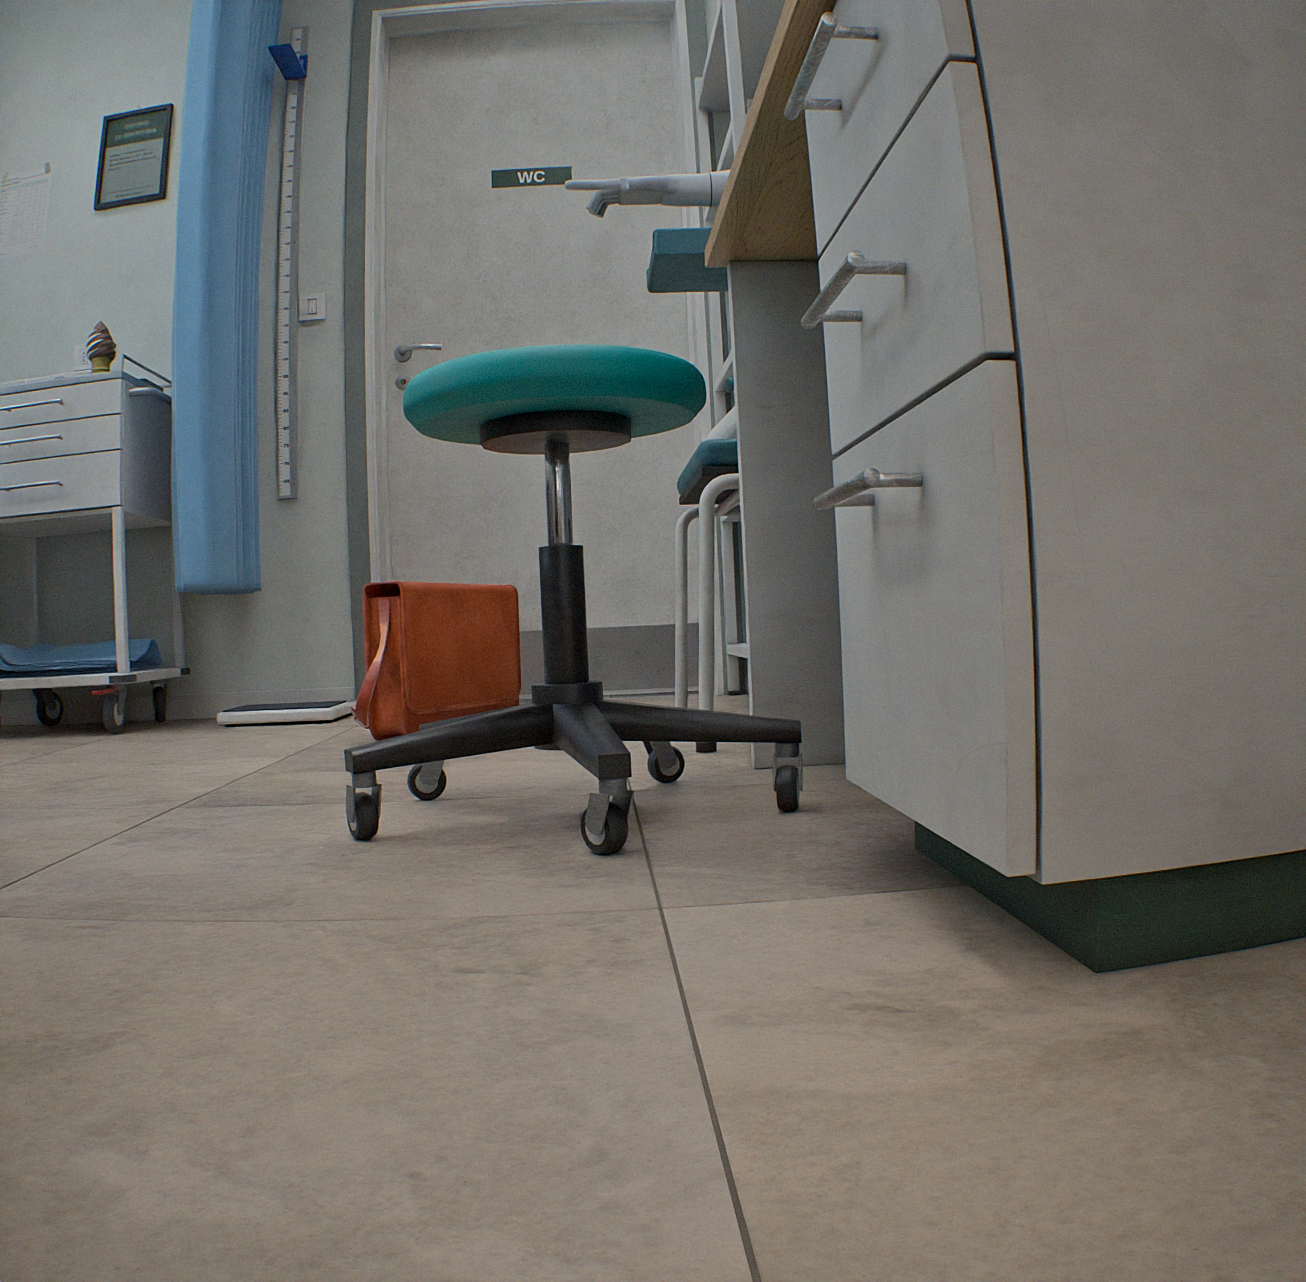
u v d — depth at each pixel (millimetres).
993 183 588
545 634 1257
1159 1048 490
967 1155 410
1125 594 596
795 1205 384
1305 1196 325
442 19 3102
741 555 3143
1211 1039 489
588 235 3215
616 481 3241
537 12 3112
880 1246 348
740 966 688
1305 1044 460
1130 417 593
